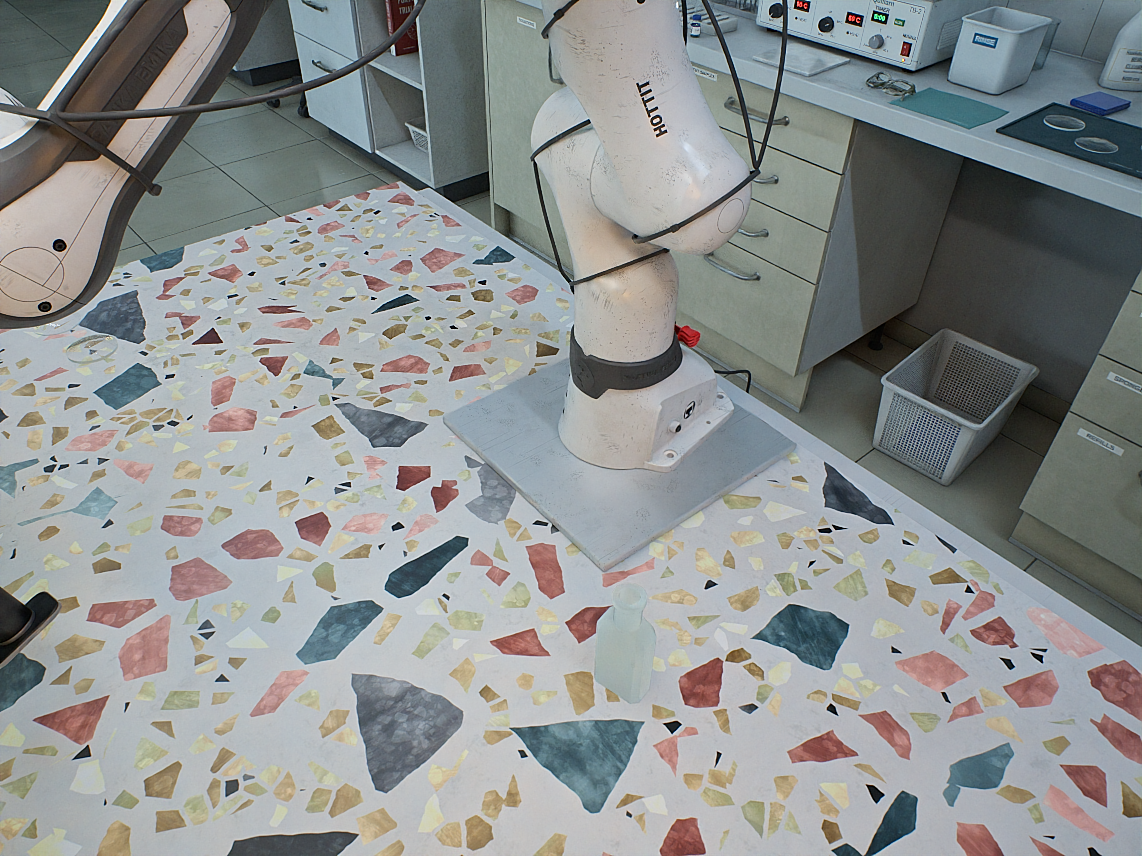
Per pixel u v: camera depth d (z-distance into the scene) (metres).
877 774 0.721
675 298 0.890
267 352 1.172
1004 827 0.688
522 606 0.850
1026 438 2.267
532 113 2.582
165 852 0.666
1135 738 0.749
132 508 0.946
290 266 1.348
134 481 0.978
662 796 0.704
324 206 1.507
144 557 0.892
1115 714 0.766
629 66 0.688
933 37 1.772
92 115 0.433
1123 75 1.733
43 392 1.100
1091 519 1.739
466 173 3.226
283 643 0.814
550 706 0.766
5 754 0.726
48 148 0.437
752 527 0.934
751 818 0.691
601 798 0.703
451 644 0.815
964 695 0.779
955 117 1.628
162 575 0.874
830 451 1.035
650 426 0.950
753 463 0.995
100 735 0.740
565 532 0.915
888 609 0.852
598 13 0.657
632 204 0.758
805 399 2.383
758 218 2.079
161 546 0.904
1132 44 1.697
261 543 0.909
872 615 0.846
